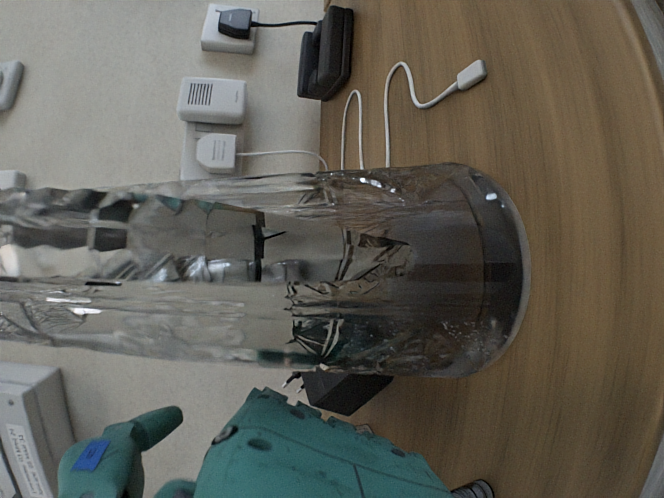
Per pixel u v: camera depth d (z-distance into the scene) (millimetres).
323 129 428
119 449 64
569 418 88
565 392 92
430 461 169
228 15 354
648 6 191
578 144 89
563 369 95
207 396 393
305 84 368
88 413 331
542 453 96
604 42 69
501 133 127
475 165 146
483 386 136
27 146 301
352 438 93
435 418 171
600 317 82
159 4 359
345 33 305
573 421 86
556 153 99
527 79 108
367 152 279
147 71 362
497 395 126
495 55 123
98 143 343
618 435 67
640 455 57
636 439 60
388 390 231
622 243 75
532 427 104
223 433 67
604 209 81
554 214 103
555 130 98
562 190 98
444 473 154
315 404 208
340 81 328
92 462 54
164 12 363
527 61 106
